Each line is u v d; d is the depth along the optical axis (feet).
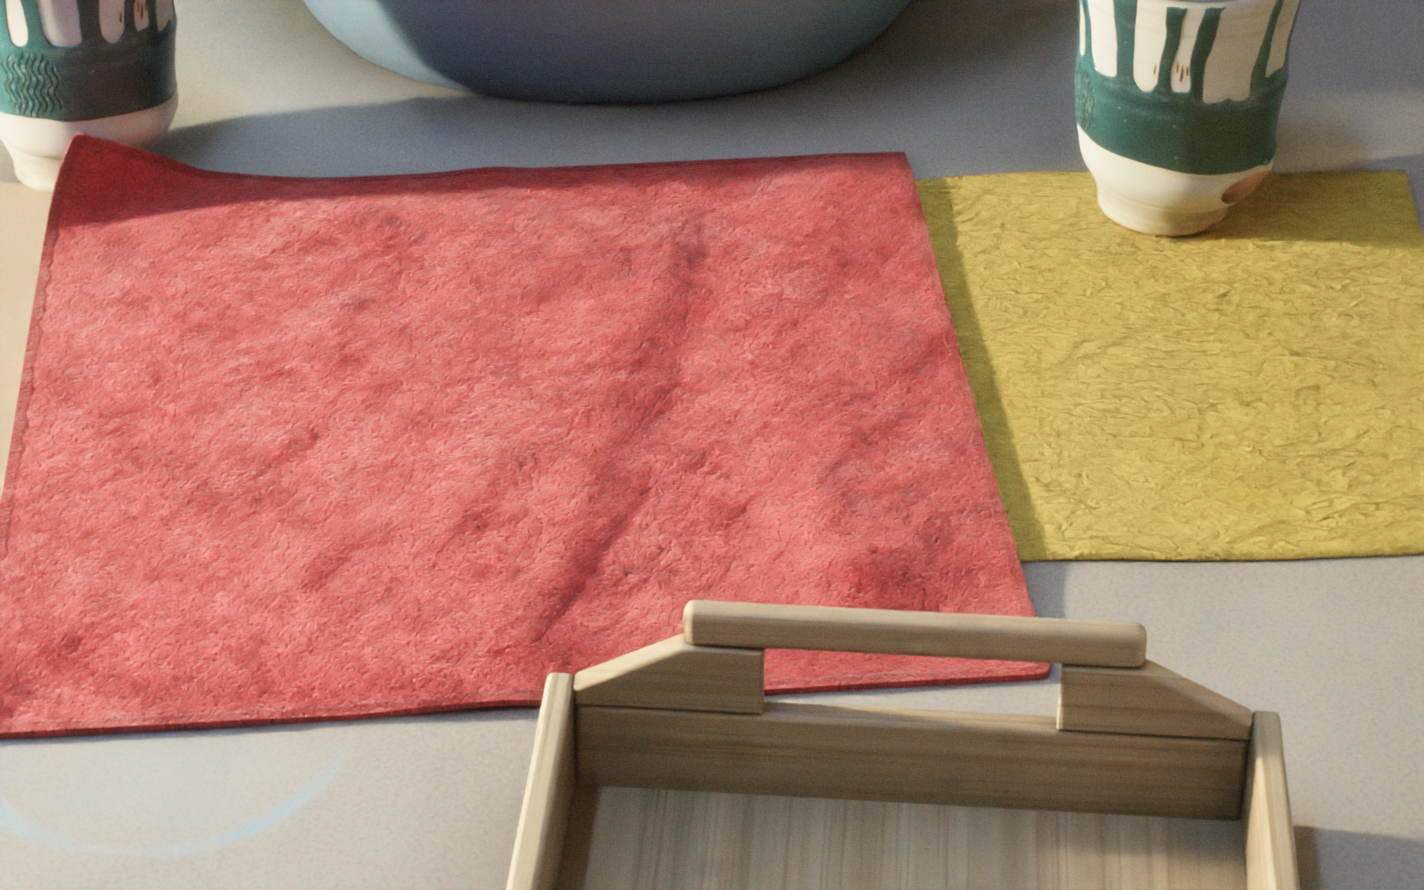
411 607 3.180
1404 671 3.127
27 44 3.742
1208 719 2.852
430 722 3.059
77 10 3.721
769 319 3.642
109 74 3.773
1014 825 2.907
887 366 3.563
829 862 2.865
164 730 3.048
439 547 3.265
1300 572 3.263
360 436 3.433
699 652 2.860
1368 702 3.087
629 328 3.614
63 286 3.689
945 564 3.252
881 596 3.208
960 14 4.315
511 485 3.356
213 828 2.931
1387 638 3.171
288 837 2.921
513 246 3.765
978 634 2.824
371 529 3.291
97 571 3.229
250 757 3.015
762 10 3.995
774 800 2.935
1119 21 3.641
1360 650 3.155
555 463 3.390
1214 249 3.794
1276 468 3.413
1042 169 3.960
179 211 3.833
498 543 3.271
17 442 3.422
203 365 3.549
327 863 2.892
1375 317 3.667
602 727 2.914
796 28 4.043
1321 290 3.717
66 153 3.797
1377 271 3.750
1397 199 3.889
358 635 3.141
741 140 4.020
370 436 3.433
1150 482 3.391
